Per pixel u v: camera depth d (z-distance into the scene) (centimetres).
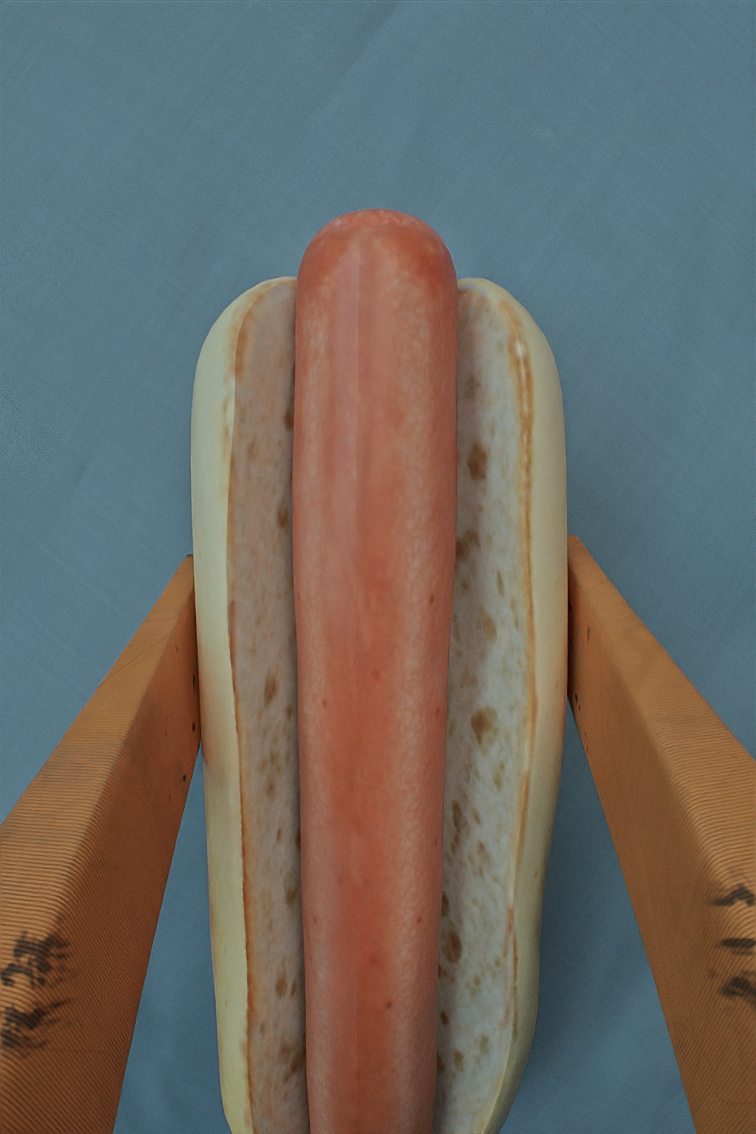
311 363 6.9
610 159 10.2
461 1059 8.6
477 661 8.6
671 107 10.1
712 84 10.1
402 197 10.1
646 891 5.9
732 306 10.6
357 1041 7.5
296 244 10.1
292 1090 8.5
